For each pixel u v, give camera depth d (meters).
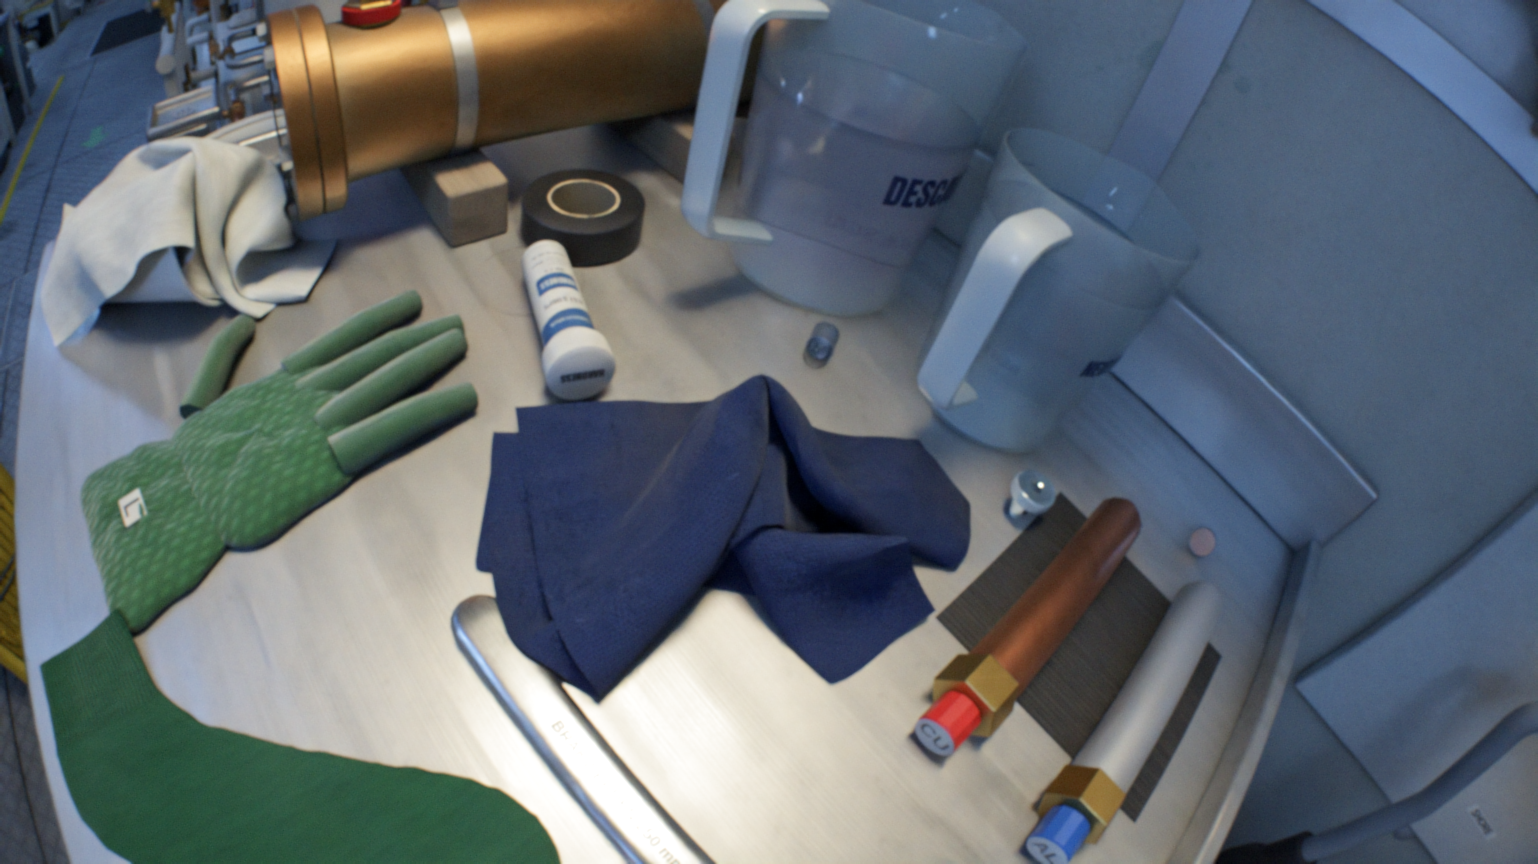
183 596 0.200
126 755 0.149
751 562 0.256
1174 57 0.334
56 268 0.234
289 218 0.316
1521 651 0.225
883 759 0.237
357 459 0.255
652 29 0.392
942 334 0.291
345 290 0.334
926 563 0.305
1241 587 0.340
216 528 0.216
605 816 0.193
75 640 0.166
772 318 0.398
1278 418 0.359
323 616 0.218
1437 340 0.263
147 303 0.288
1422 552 0.298
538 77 0.354
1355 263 0.295
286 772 0.173
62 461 0.210
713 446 0.253
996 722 0.234
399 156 0.333
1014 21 0.409
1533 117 0.164
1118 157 0.395
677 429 0.321
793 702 0.246
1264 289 0.351
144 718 0.161
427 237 0.380
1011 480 0.355
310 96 0.260
